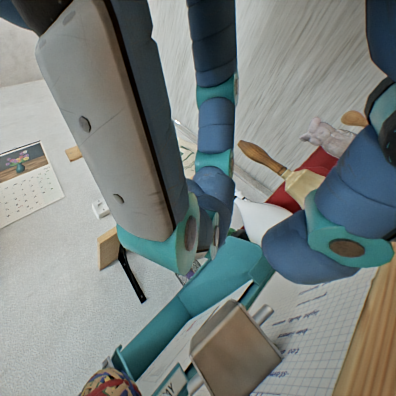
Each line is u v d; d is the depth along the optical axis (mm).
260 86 787
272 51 720
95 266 619
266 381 104
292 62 680
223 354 117
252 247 282
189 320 467
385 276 98
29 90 1492
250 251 287
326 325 101
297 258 54
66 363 464
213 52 67
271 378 103
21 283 577
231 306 132
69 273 602
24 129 1128
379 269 103
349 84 582
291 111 722
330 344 89
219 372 115
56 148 1021
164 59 1196
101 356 475
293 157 758
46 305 542
